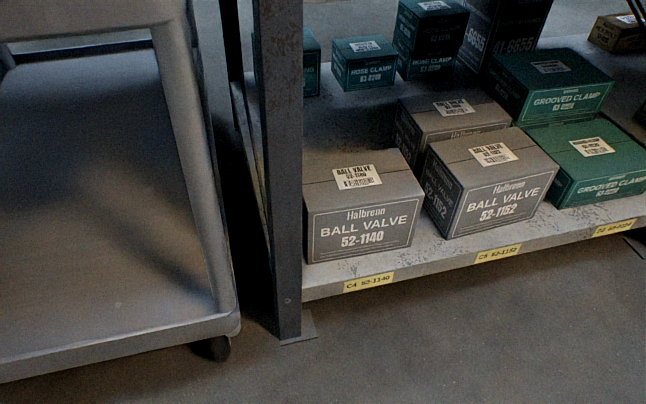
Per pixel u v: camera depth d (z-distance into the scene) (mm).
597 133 710
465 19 869
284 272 534
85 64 939
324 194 546
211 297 523
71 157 711
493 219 626
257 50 356
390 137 803
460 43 905
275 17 320
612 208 674
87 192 652
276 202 450
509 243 624
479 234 636
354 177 568
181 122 310
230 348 605
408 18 881
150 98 839
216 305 478
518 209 628
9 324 496
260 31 325
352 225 558
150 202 637
